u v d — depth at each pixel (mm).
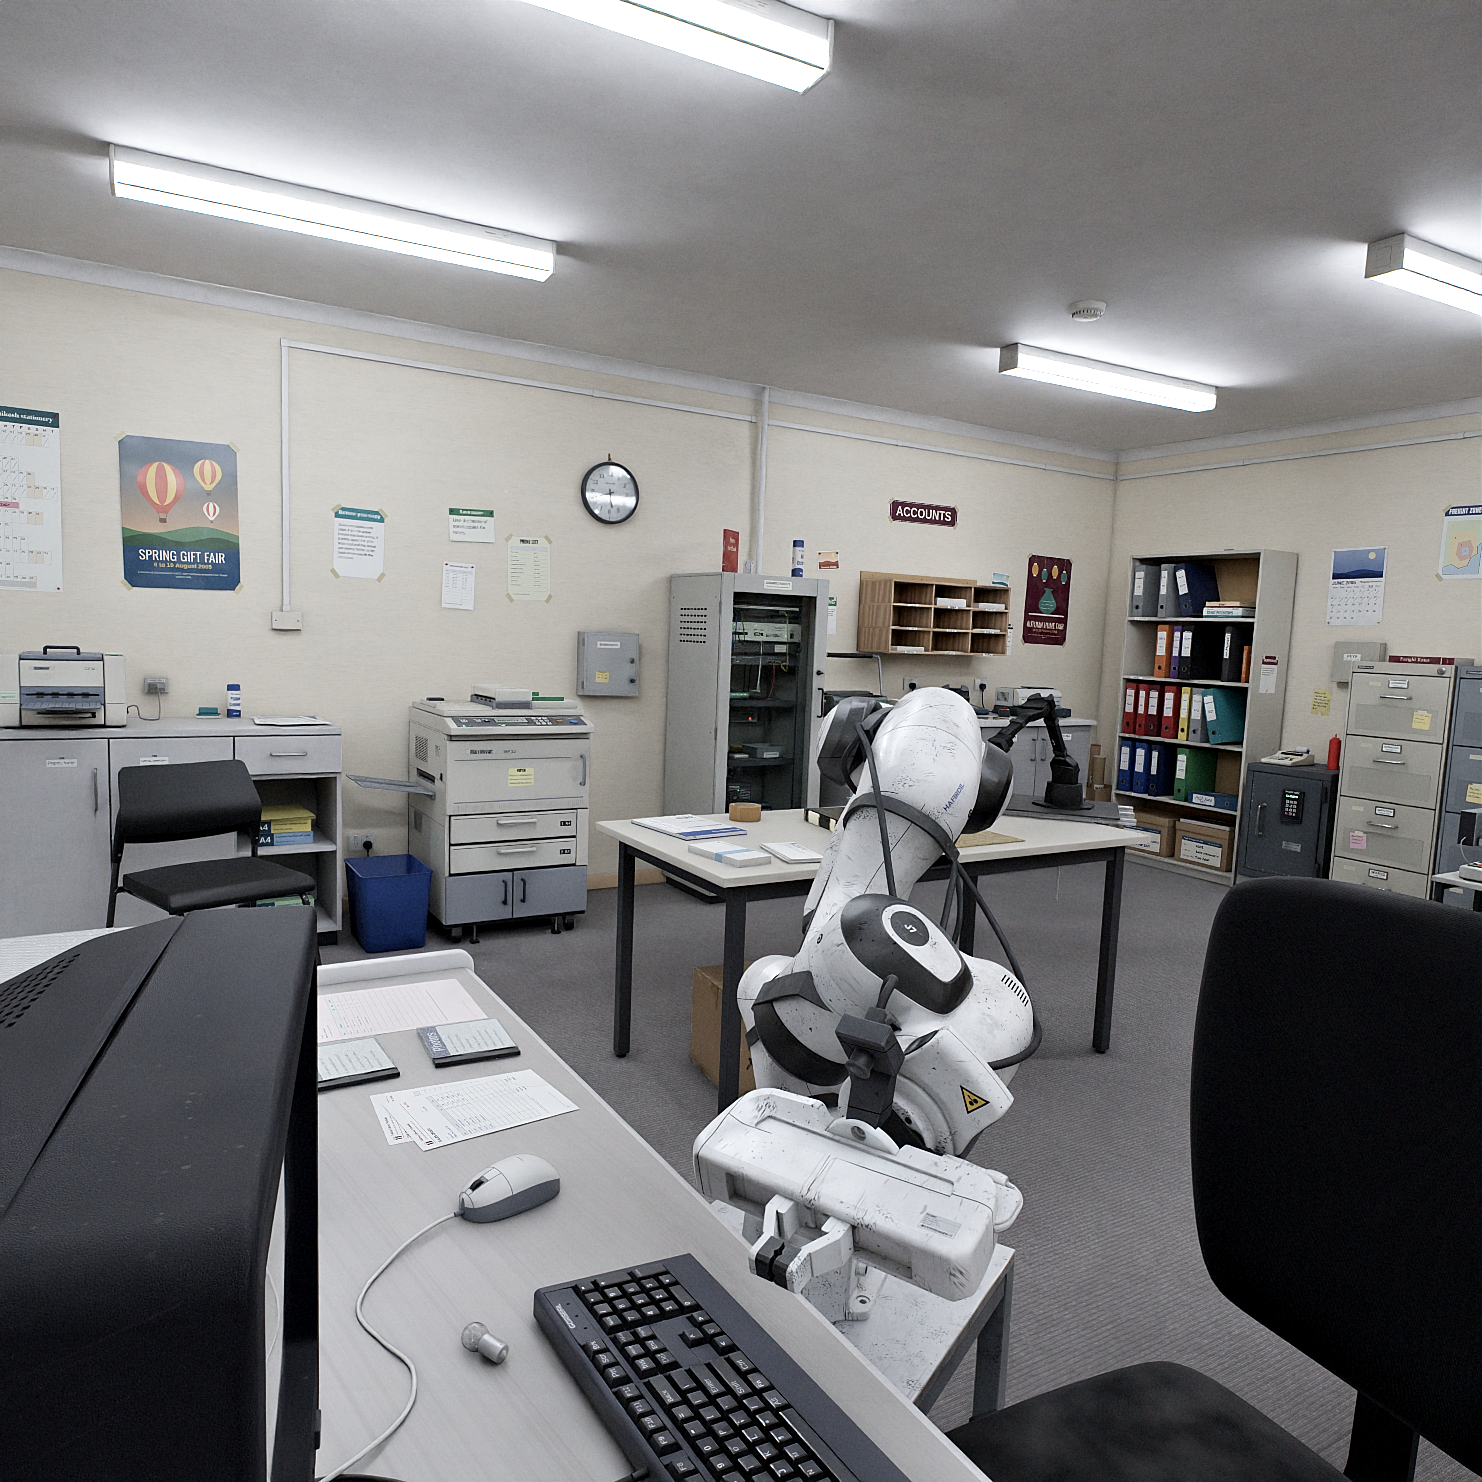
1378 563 5661
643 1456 784
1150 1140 2908
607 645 5229
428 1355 916
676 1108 2986
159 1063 457
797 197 3148
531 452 5021
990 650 6458
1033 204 3129
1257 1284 1200
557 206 3290
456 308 4411
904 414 6086
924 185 3029
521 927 4695
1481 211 3051
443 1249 1071
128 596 4237
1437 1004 1061
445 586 4878
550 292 4147
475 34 2343
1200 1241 1265
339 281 4117
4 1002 553
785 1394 861
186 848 3963
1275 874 5687
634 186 3117
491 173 3067
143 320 4158
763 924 4901
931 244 3480
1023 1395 1903
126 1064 454
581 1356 882
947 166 2901
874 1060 678
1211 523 6508
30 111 2797
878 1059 677
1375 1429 1167
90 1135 392
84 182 3252
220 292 4260
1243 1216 1215
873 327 4440
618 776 5448
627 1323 926
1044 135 2702
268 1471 492
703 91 2550
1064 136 2703
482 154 2944
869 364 5047
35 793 3697
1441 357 4542
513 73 2503
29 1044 475
